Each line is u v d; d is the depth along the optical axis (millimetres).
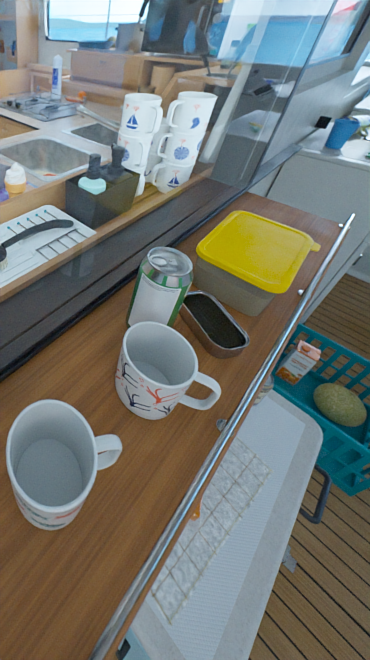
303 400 1217
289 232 538
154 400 325
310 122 1175
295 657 732
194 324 450
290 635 758
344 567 852
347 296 1692
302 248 498
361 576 838
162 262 379
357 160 1023
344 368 1195
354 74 1345
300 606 796
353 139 1201
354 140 1191
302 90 904
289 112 886
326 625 770
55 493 298
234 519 602
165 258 383
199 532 586
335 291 1723
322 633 760
